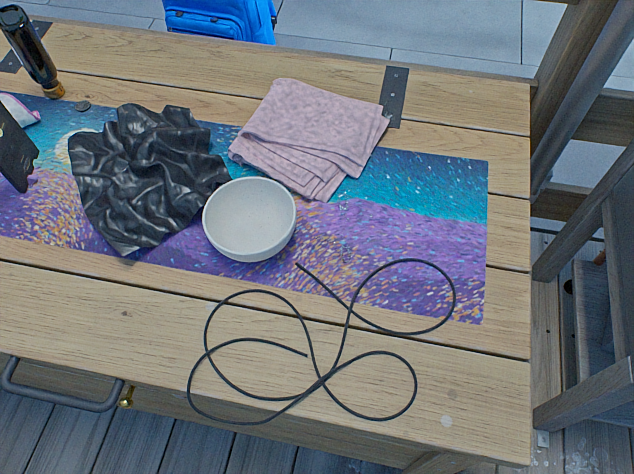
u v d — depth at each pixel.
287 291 0.633
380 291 0.630
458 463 0.702
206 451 1.095
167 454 1.093
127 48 0.871
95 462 1.099
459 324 0.607
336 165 0.709
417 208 0.692
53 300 0.631
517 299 0.622
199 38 0.970
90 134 0.752
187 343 0.600
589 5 0.712
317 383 0.563
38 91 0.821
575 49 0.775
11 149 0.684
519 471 1.065
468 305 0.618
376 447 0.839
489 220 0.681
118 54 0.863
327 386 0.572
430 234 0.670
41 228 0.685
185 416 1.013
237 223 0.676
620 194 0.883
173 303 0.627
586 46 0.767
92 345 0.601
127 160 0.732
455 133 0.761
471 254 0.654
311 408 0.560
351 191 0.708
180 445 1.102
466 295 0.625
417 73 0.828
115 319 0.617
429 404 0.560
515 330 0.602
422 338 0.601
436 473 0.846
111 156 0.744
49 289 0.639
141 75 0.836
